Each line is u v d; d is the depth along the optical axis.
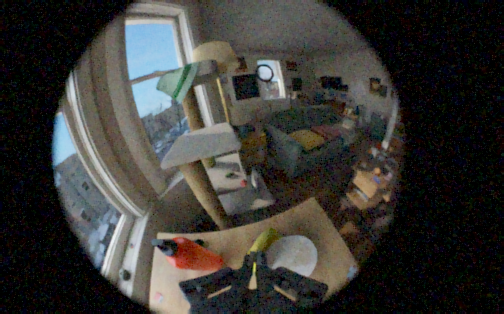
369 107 1.220
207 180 0.413
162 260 0.207
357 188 0.606
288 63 2.987
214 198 0.458
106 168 0.308
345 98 2.113
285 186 1.251
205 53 0.499
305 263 0.116
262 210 1.025
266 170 1.602
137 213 0.464
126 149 0.474
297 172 1.091
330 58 1.873
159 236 0.306
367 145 1.103
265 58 2.872
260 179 0.923
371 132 1.254
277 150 1.329
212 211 0.481
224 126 0.462
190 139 0.424
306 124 1.457
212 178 0.668
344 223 0.494
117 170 0.390
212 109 0.985
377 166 0.387
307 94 3.678
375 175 0.342
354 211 0.504
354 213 0.488
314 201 0.319
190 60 0.739
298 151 0.948
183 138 0.461
